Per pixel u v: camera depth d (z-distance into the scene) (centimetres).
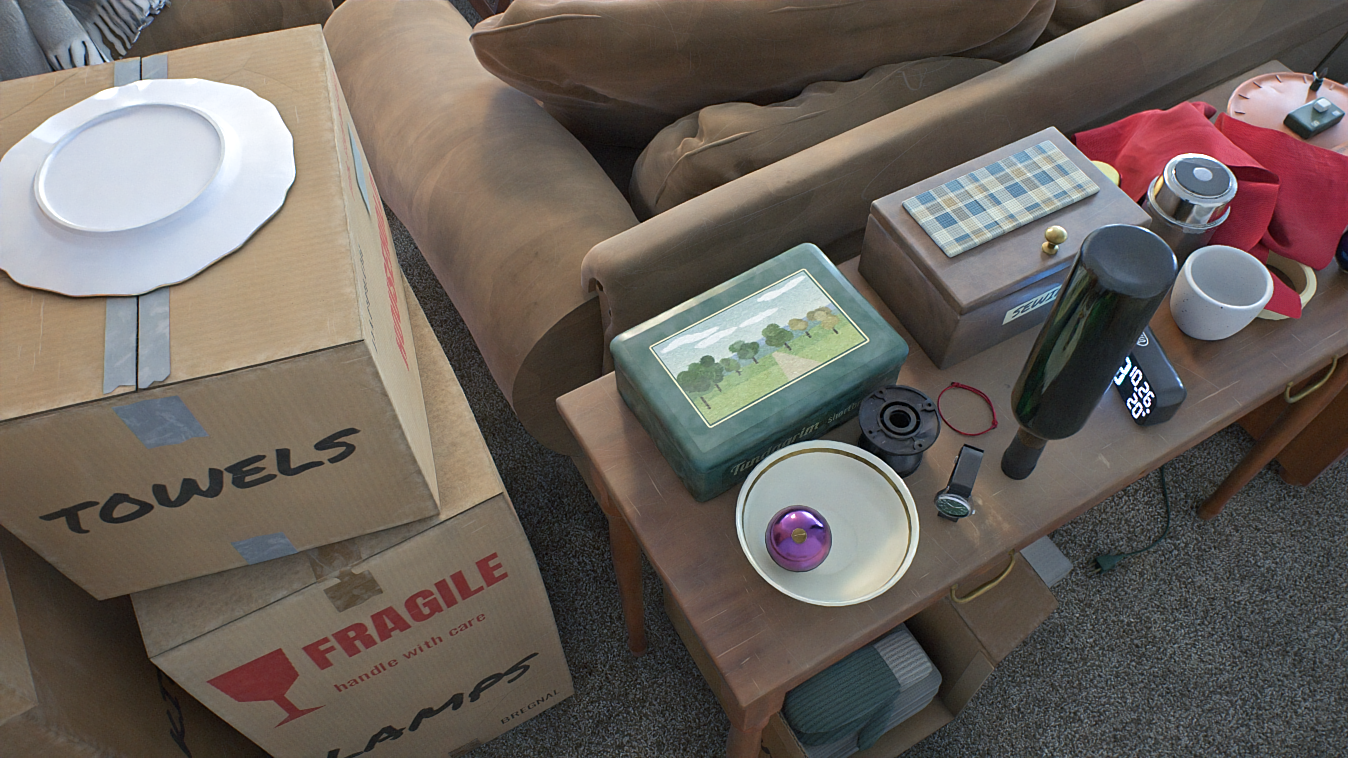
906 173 123.4
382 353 89.2
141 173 87.7
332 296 82.4
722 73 134.8
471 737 156.3
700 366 100.4
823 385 99.1
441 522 106.2
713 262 116.2
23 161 89.9
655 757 161.5
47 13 156.7
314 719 123.8
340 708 124.8
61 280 82.6
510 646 136.9
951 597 104.7
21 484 82.4
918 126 121.8
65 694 94.7
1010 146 113.7
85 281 82.5
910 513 95.3
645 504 101.6
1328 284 117.1
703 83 136.8
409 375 105.5
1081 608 175.7
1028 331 113.5
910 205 107.9
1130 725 164.0
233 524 95.8
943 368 110.1
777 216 117.1
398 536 104.7
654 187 136.7
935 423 99.5
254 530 97.6
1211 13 135.3
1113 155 127.2
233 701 111.2
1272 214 116.0
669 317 103.9
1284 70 137.9
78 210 85.3
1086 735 163.6
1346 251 114.9
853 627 94.4
